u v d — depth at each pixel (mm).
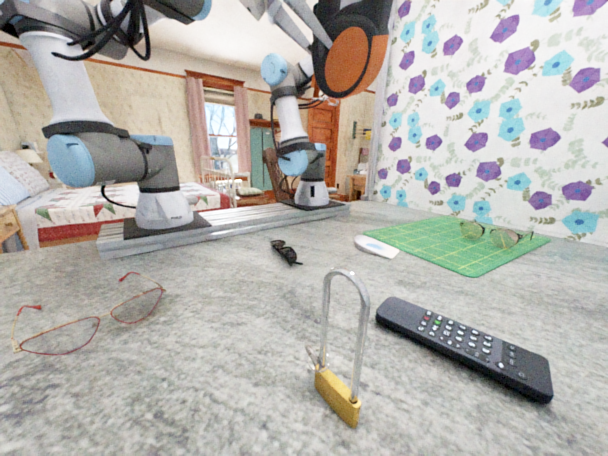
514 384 216
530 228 716
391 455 176
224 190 3401
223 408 206
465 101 789
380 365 251
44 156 3293
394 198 1073
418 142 939
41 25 353
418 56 880
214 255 512
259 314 327
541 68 637
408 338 289
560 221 662
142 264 466
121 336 284
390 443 183
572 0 576
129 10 340
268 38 3306
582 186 618
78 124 384
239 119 4601
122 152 438
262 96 4832
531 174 692
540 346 280
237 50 3711
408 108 946
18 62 2939
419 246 576
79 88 392
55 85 375
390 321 289
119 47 456
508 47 681
